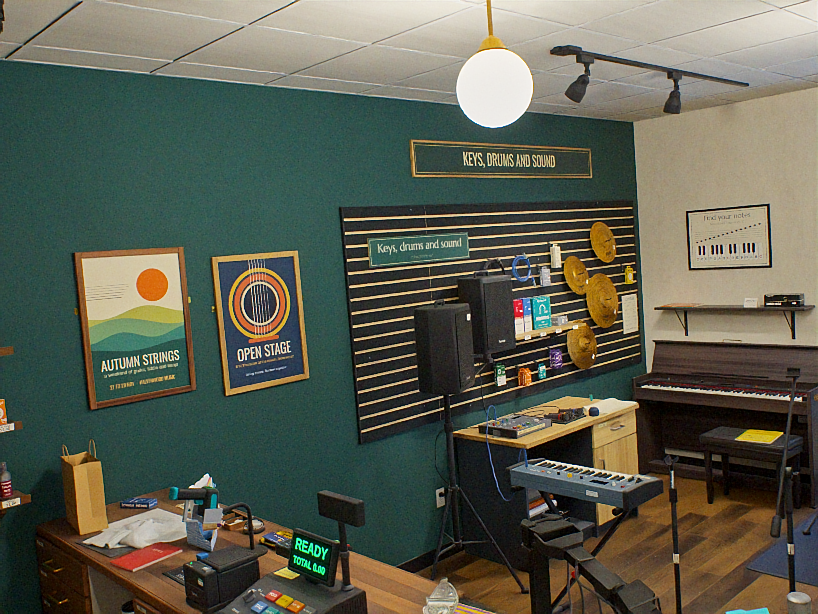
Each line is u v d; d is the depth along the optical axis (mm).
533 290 5623
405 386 4771
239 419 4007
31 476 3322
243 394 4022
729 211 6047
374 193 4620
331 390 4409
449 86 4508
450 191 5061
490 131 5325
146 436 3669
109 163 3544
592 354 6036
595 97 5252
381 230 4652
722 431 5664
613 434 5268
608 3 3112
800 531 5009
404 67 3944
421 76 4185
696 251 6276
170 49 3290
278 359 4155
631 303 6504
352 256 4484
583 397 6086
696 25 3562
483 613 2226
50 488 3375
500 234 5372
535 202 5631
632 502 3485
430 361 4264
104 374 3522
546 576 1702
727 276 6122
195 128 3833
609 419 5234
